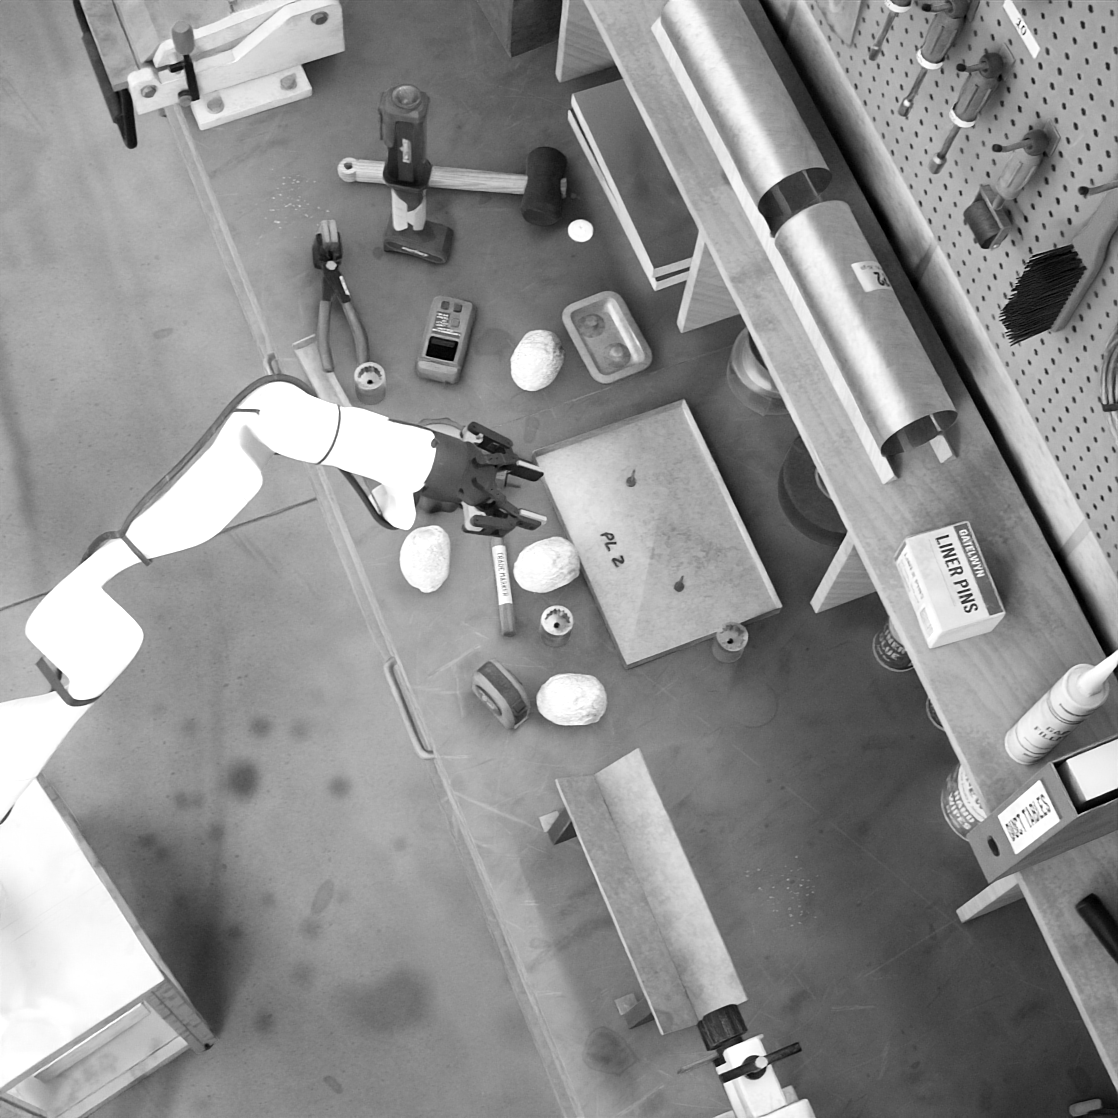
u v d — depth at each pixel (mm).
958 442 2279
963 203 2152
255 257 2627
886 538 2233
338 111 2713
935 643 2170
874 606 2494
